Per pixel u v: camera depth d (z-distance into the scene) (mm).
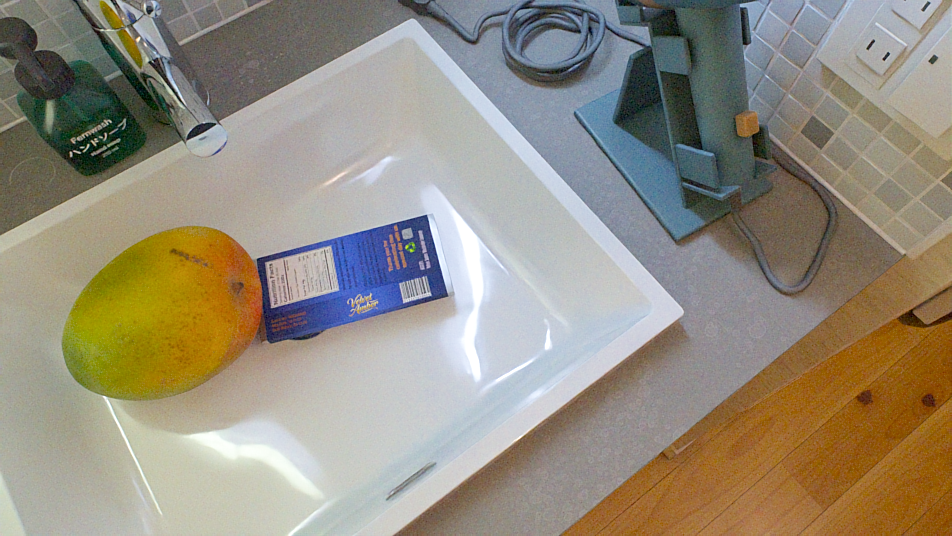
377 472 528
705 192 505
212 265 499
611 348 476
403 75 625
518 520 448
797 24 495
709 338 502
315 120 602
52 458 488
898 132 475
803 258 530
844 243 535
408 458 531
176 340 474
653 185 551
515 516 450
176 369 483
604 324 536
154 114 581
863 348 1384
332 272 578
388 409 552
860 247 533
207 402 557
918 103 438
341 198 639
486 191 605
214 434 545
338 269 579
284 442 542
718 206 541
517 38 618
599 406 481
